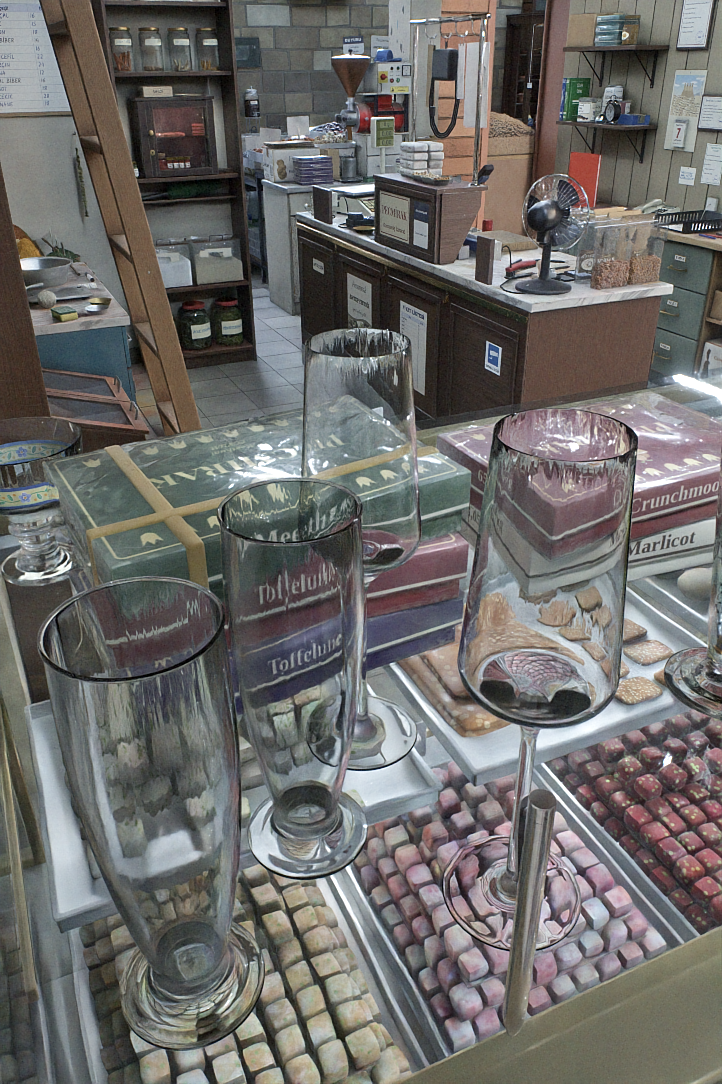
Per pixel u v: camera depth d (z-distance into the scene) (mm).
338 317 4681
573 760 1123
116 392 3018
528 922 327
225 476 555
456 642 949
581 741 827
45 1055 825
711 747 1137
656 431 733
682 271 4503
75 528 523
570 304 3101
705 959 439
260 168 6953
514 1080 363
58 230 4879
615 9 5069
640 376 3413
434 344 3743
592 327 3204
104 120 1925
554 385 3254
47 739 850
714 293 4432
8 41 4377
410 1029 829
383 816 759
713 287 4410
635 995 423
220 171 4977
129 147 4838
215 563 487
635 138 5138
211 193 5130
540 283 3160
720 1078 369
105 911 670
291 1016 795
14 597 2299
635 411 776
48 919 1014
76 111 2184
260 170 6819
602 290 3188
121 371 3211
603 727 832
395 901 957
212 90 4881
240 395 4878
